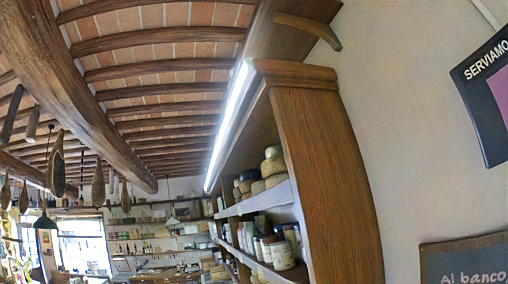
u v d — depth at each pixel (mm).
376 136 494
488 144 174
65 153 2047
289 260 688
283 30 602
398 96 405
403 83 383
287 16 527
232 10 1051
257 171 1178
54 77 684
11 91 748
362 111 533
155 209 4375
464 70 198
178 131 2397
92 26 794
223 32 1147
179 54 1314
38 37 437
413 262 359
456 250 234
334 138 538
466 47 196
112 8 703
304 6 506
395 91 411
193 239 4404
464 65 195
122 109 1695
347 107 591
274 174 762
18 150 1481
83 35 814
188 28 1084
